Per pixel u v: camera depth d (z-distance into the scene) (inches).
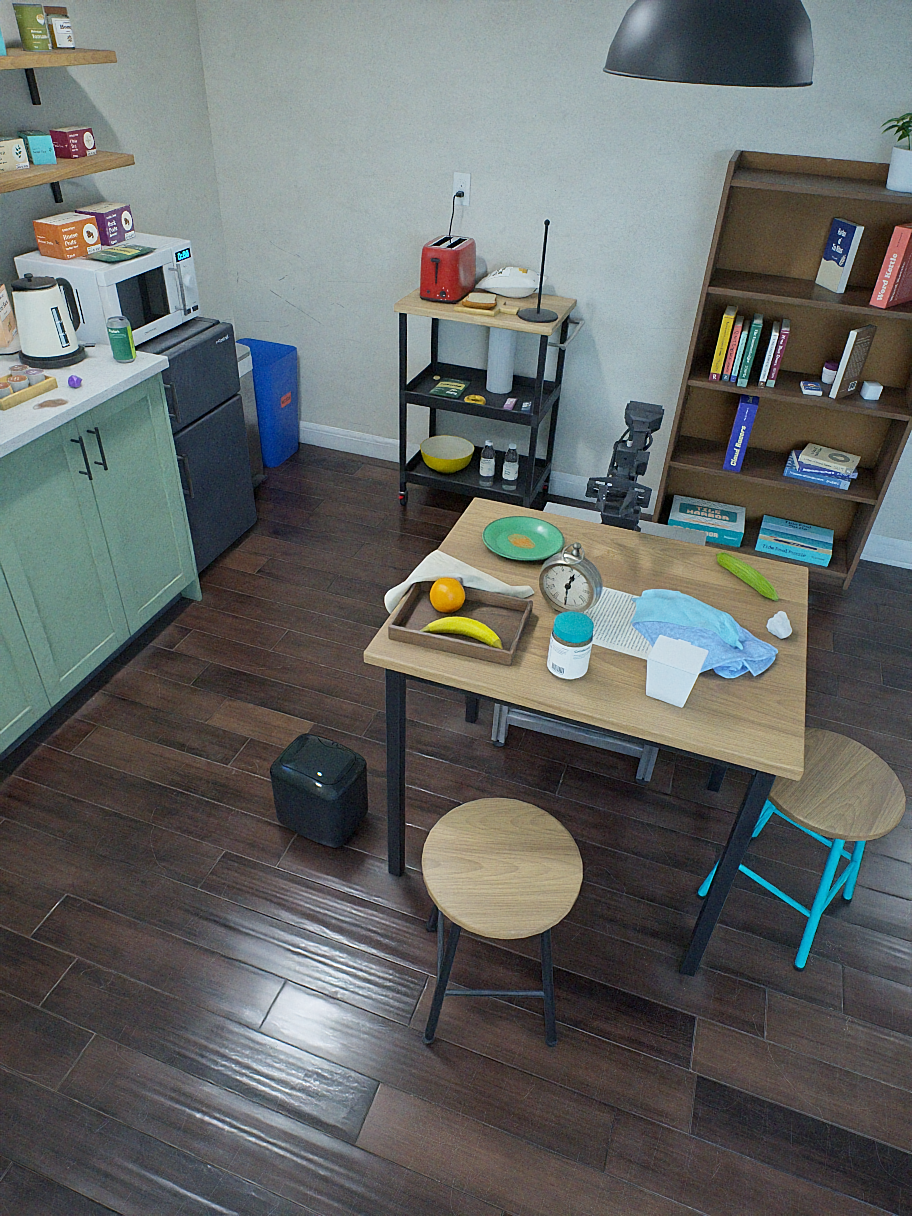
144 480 100.94
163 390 99.82
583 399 137.30
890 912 82.10
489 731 100.00
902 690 109.30
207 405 113.31
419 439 152.46
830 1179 63.05
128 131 116.77
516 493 136.96
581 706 60.69
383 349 144.66
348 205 132.46
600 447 141.09
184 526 110.62
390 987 73.76
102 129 112.29
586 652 61.50
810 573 129.11
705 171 113.00
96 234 101.39
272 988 73.24
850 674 111.51
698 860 86.14
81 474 90.08
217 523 122.71
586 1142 64.40
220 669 107.00
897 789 71.16
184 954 75.45
